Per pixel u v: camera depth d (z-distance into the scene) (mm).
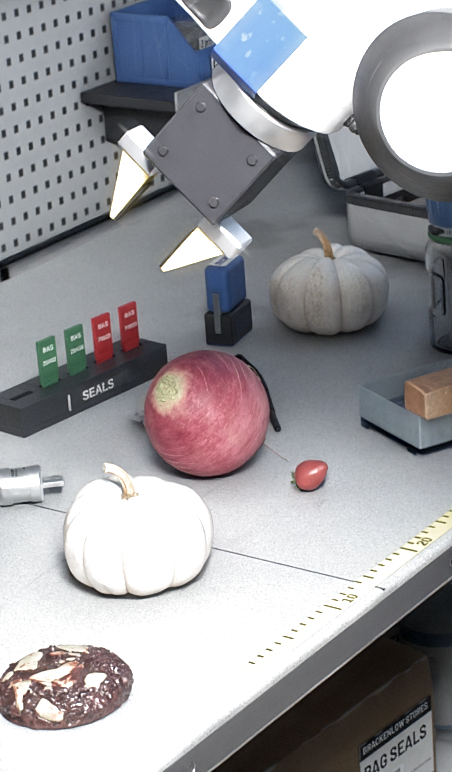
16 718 1369
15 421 1812
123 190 1345
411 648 2023
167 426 1662
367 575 1530
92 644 1464
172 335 2020
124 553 1495
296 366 1922
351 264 1968
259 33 1235
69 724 1361
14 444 1801
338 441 1758
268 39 1235
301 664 1432
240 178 1287
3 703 1381
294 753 1749
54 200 2323
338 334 1990
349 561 1553
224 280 1960
